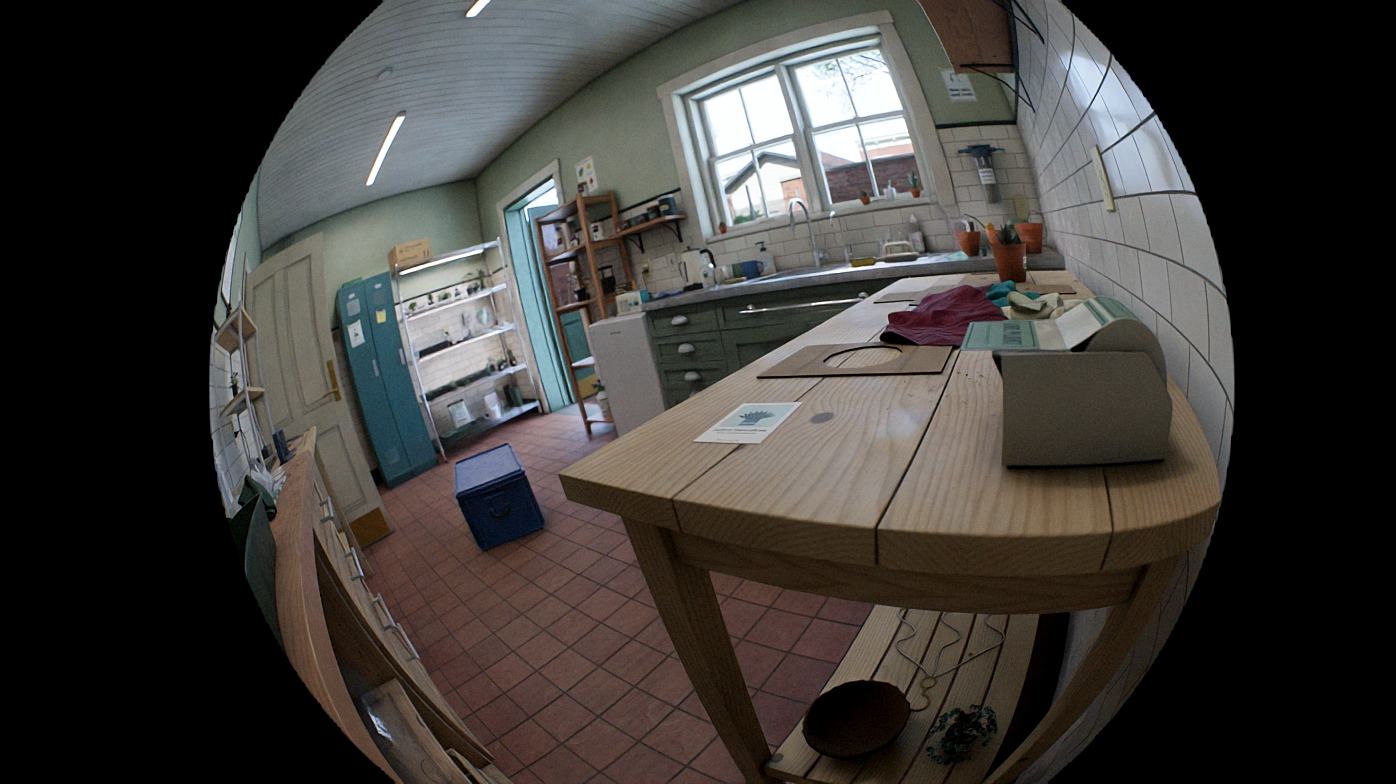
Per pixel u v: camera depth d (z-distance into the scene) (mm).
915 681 614
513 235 3965
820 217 2265
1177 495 115
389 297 3039
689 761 774
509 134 3242
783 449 340
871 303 926
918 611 792
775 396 466
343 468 1975
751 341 2067
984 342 236
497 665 1153
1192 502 96
